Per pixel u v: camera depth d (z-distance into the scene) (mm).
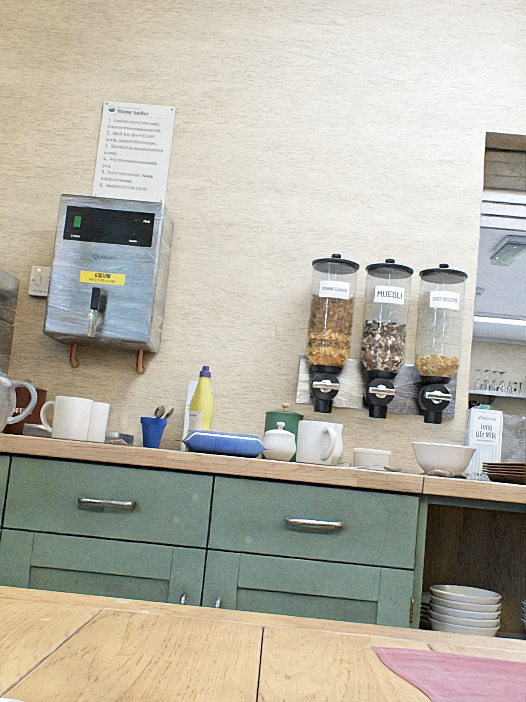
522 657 704
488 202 2647
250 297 2439
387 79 2517
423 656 666
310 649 656
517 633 2284
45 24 2557
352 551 1776
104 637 628
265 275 2446
